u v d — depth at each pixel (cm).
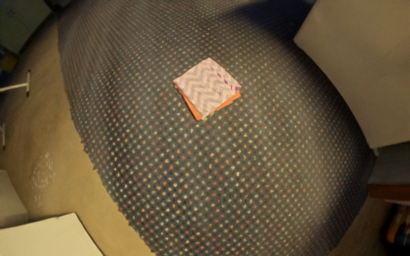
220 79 50.1
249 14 58.3
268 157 46.4
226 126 48.5
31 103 55.7
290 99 49.7
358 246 35.9
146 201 45.0
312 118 48.3
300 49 54.1
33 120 53.1
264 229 42.3
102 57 56.0
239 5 59.9
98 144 48.6
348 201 41.6
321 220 41.3
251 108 49.3
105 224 43.8
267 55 53.2
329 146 46.2
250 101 49.8
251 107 49.4
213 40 54.9
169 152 47.5
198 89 49.6
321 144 46.5
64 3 76.7
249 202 44.2
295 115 48.6
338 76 43.5
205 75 50.4
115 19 61.5
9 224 23.6
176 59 53.5
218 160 46.7
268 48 53.9
